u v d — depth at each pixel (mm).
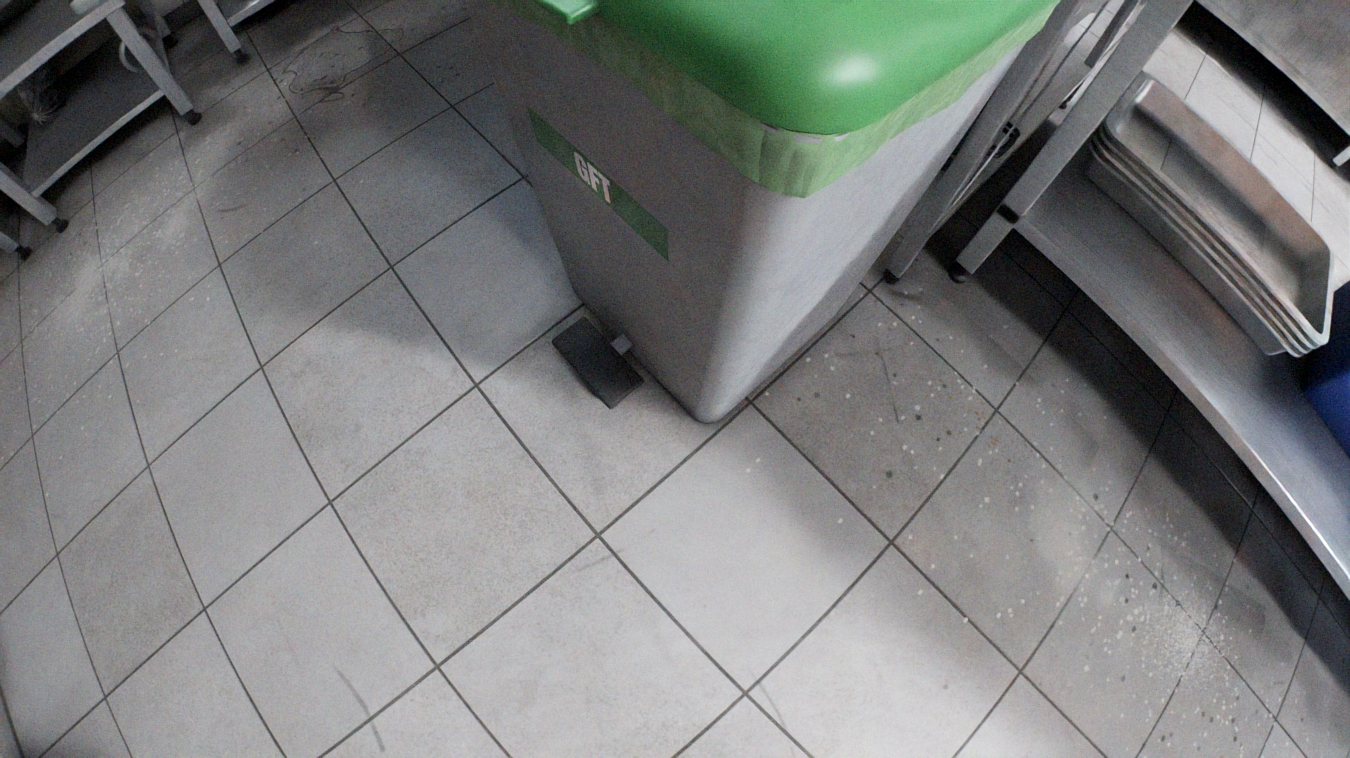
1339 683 600
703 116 274
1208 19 1676
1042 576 729
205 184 996
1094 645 679
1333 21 1034
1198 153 782
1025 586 723
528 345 863
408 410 806
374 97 1108
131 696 560
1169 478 797
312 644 644
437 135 1053
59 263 898
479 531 736
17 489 670
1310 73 1199
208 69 1186
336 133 1058
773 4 219
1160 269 723
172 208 967
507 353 854
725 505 770
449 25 1229
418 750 597
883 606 712
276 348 838
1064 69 1050
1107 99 530
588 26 292
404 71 1147
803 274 442
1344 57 1064
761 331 499
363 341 851
